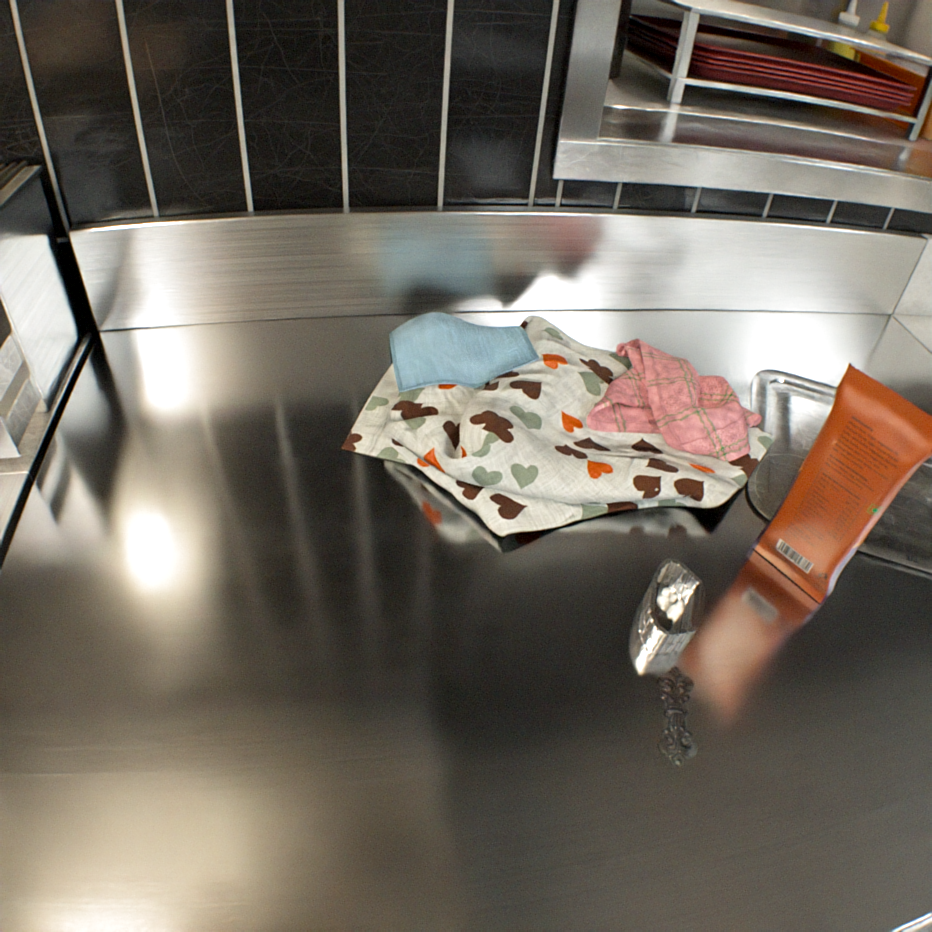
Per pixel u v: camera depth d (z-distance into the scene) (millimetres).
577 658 449
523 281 755
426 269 725
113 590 460
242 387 645
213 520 518
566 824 364
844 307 853
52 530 496
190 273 679
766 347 770
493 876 340
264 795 364
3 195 506
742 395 692
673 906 328
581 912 326
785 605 490
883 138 872
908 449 373
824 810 369
